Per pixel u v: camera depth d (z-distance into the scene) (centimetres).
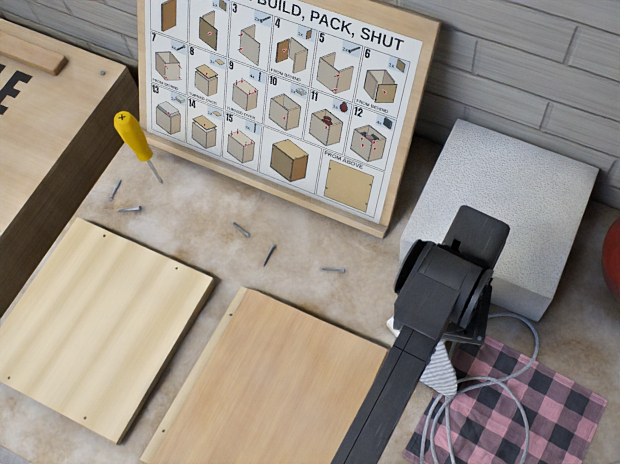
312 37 94.9
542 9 81.6
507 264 94.3
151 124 115.4
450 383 91.7
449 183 100.3
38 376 98.1
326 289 104.4
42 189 124.3
